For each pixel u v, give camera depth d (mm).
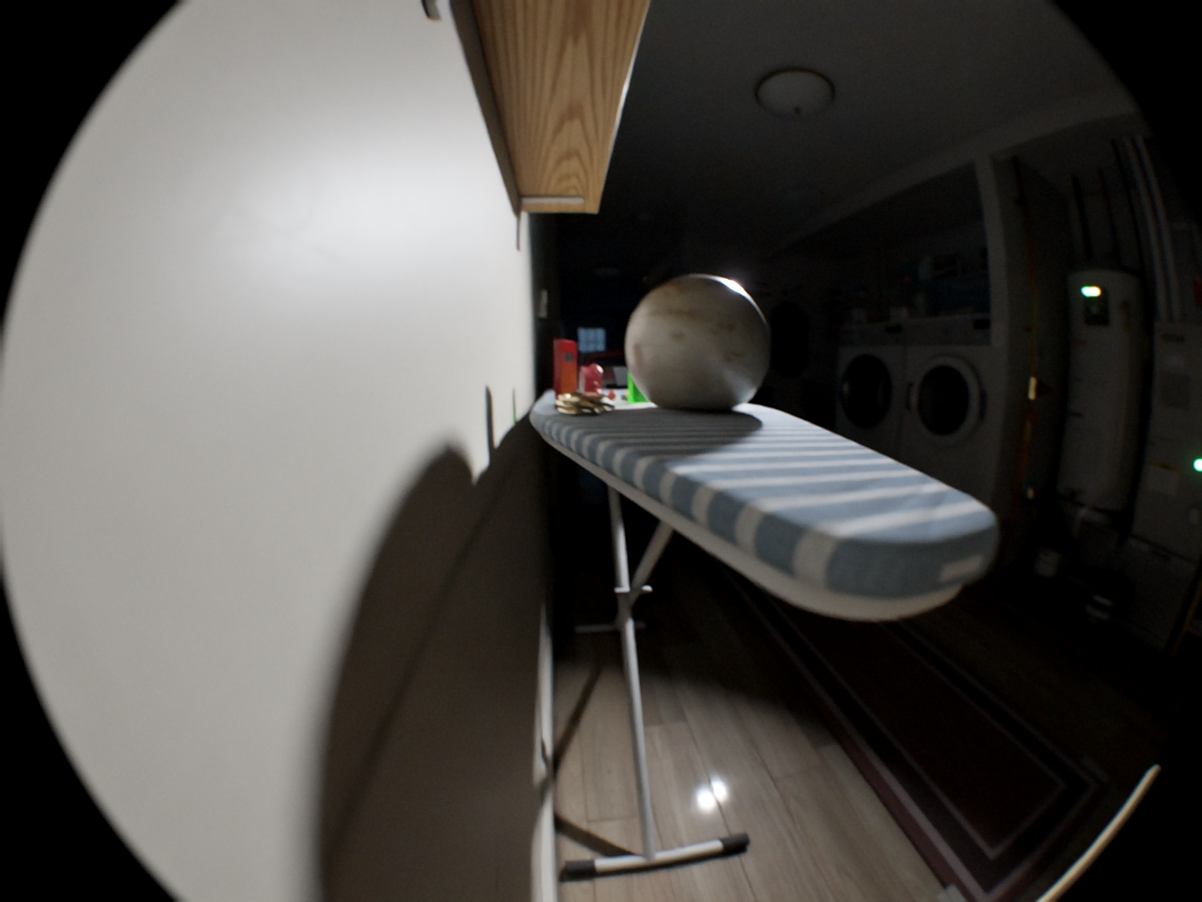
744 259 3544
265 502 86
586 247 3763
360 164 119
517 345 703
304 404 107
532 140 436
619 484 285
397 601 172
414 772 150
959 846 389
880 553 110
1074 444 1166
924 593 110
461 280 302
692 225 3083
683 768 795
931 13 524
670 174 2176
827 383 3423
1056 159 886
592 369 614
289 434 99
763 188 2254
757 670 1139
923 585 107
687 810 674
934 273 2303
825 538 122
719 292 443
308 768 78
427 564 221
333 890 58
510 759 392
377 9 85
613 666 1191
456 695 242
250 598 75
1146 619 674
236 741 54
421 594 206
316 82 74
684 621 1437
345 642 120
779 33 881
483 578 373
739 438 306
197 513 60
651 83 1285
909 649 1109
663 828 630
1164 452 623
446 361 272
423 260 210
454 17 167
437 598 233
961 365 1619
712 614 1476
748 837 566
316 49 66
